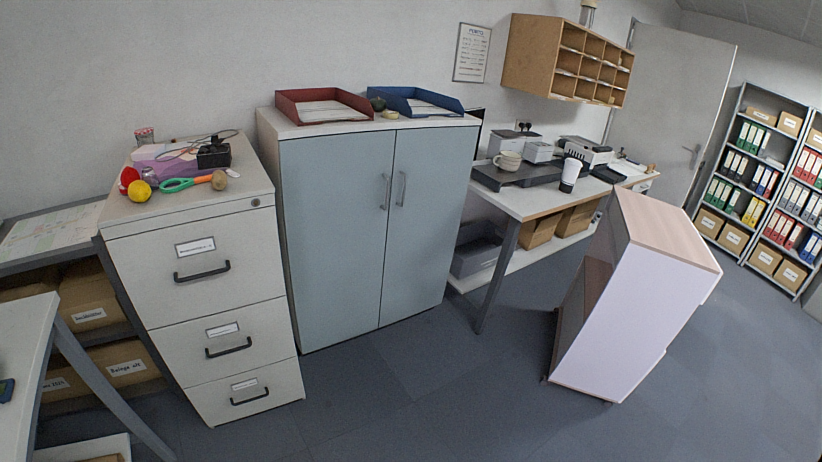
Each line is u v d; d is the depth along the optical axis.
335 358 1.519
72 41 0.695
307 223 1.102
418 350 1.609
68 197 0.914
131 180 0.666
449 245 1.573
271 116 1.052
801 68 1.682
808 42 1.507
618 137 2.668
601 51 1.634
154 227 0.642
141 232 0.633
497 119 1.918
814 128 1.718
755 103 2.244
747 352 1.519
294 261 1.149
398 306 1.605
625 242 1.084
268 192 0.762
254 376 1.045
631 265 1.008
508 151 1.559
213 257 0.762
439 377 1.474
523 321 1.827
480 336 1.715
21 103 0.669
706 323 1.801
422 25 1.366
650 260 0.964
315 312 1.329
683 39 1.865
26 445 0.259
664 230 1.065
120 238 0.604
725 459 0.933
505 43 1.654
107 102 0.867
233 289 0.838
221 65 1.040
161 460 0.922
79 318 0.814
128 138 0.970
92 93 0.820
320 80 1.276
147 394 1.055
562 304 1.843
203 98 1.065
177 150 0.947
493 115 1.884
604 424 1.227
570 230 2.333
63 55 0.697
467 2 1.407
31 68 0.643
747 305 1.969
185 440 1.025
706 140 1.939
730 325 1.768
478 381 1.462
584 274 1.513
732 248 2.620
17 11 0.524
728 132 2.431
